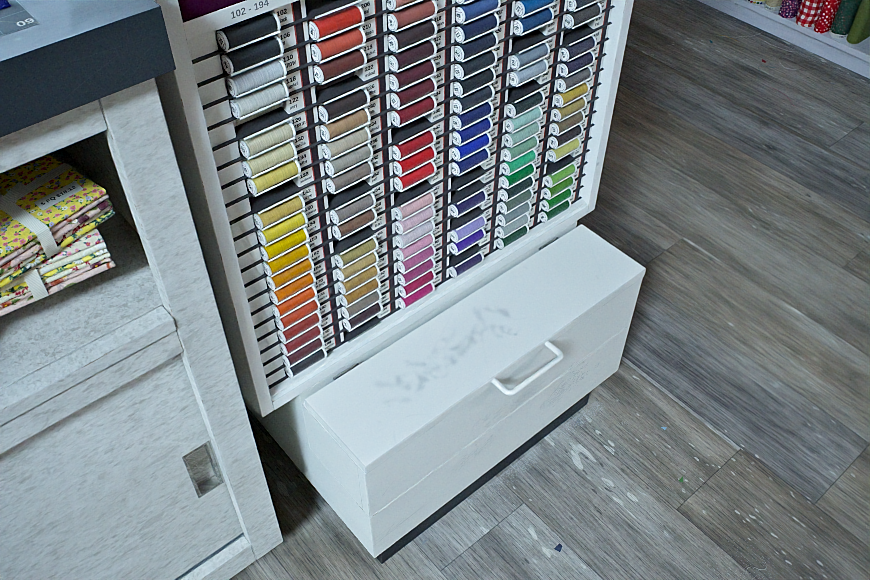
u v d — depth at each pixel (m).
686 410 1.449
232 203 0.807
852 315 1.610
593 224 1.794
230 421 0.932
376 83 0.850
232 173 0.790
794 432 1.417
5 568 0.853
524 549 1.265
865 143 2.012
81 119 0.603
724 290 1.656
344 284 0.996
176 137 0.742
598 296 1.166
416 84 0.886
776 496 1.330
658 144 2.002
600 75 1.125
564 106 1.102
